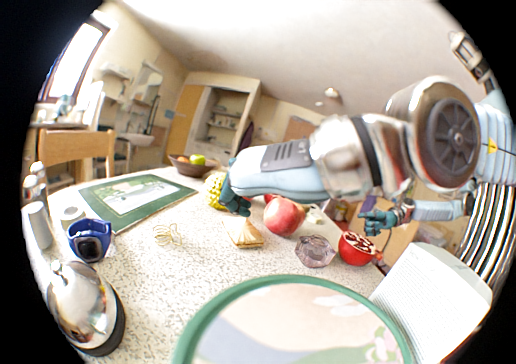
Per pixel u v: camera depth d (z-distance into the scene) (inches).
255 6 22.38
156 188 11.61
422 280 2.23
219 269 6.30
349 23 20.70
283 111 119.53
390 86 41.73
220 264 6.66
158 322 2.41
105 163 30.32
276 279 3.18
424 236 51.98
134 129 56.39
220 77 85.09
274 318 2.08
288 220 10.35
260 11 25.09
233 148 98.14
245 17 28.81
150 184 11.83
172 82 70.27
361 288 7.00
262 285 2.92
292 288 3.03
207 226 9.67
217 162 32.57
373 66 36.42
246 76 85.17
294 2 18.53
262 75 79.97
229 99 114.71
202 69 78.22
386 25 13.01
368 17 14.06
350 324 2.00
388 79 38.26
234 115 109.83
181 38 38.51
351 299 2.83
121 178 9.87
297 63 57.66
